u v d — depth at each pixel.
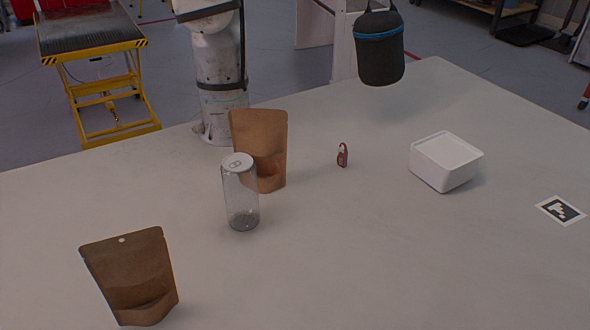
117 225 0.839
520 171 0.965
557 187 0.919
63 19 2.168
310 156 1.018
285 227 0.831
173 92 2.861
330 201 0.890
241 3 0.875
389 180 0.943
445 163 0.885
